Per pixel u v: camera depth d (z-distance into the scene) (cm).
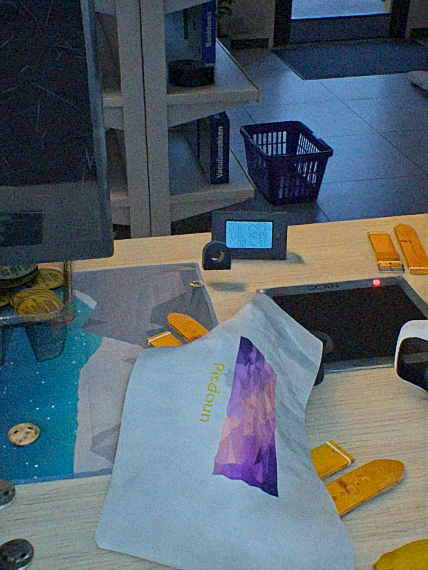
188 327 70.5
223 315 73.3
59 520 51.2
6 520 51.3
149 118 206.8
